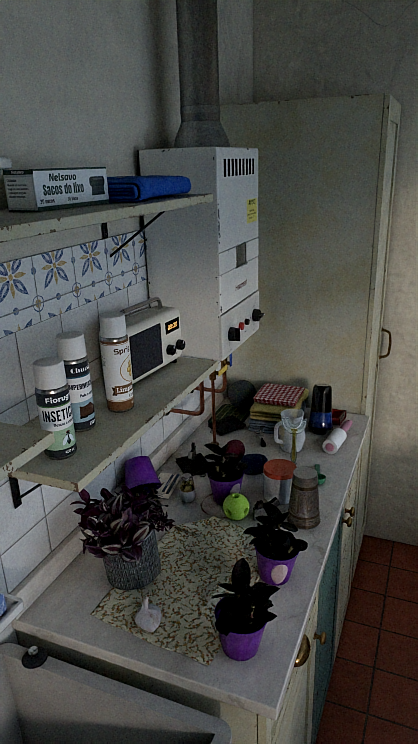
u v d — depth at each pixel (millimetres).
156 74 1552
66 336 1069
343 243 1929
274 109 1864
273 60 2220
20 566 1220
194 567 1338
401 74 2069
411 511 2678
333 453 1826
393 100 1825
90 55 1269
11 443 836
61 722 1155
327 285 2002
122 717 1068
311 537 1431
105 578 1312
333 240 1939
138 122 1492
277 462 1607
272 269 2060
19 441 842
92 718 1107
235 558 1361
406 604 2375
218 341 1578
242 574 1105
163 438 1830
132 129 1468
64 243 1257
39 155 1149
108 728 1097
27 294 1142
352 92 2152
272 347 2170
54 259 1209
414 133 2120
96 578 1313
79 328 1326
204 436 1980
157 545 1419
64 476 971
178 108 1696
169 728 1023
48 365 962
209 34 1440
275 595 1244
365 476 2543
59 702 1133
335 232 1927
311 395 2178
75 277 1286
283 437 1829
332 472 1725
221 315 1559
